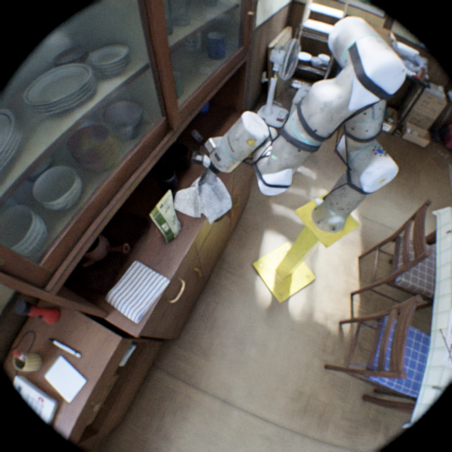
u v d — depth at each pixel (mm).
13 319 786
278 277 1799
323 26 2108
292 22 2596
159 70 574
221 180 1093
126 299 813
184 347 1559
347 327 1652
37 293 465
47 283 512
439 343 966
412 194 2259
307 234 1196
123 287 837
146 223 960
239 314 1675
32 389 686
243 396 1432
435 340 1003
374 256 1923
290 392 1449
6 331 760
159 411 1368
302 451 1277
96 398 824
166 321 1086
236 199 1513
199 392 1434
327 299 1745
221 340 1590
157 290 840
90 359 798
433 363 938
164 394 1417
